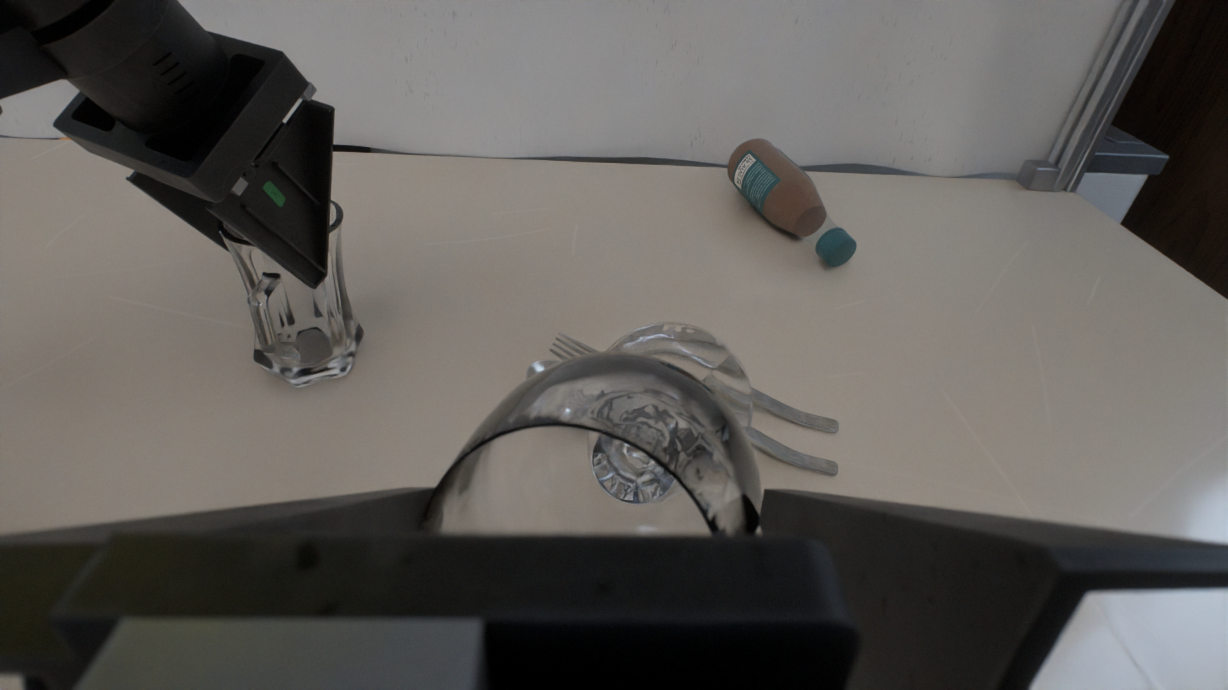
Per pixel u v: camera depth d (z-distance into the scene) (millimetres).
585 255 594
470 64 687
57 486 360
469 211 641
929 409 467
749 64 714
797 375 485
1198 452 455
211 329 473
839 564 102
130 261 530
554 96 723
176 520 73
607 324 516
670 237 633
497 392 446
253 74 326
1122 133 1037
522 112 723
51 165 646
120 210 591
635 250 608
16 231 551
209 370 440
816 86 742
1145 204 1292
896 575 83
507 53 685
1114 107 741
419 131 722
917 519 78
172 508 355
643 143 770
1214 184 1162
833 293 578
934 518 79
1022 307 585
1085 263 660
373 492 127
